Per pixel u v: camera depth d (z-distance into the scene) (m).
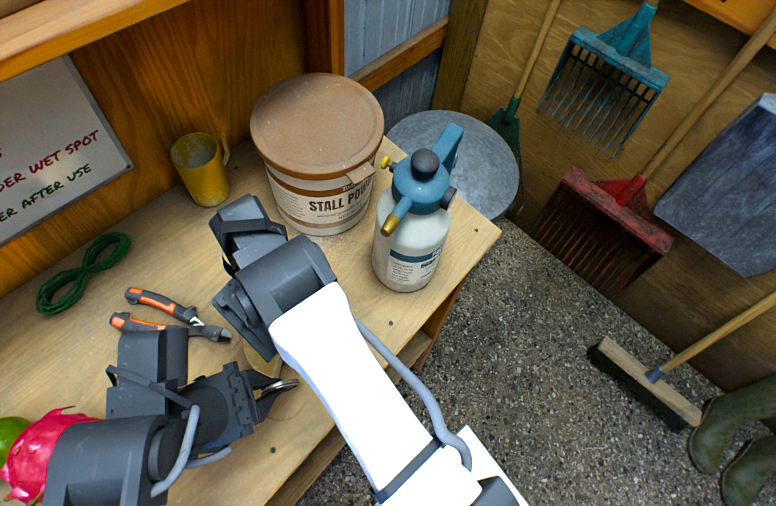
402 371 0.322
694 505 1.391
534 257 1.843
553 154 1.550
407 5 1.396
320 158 0.635
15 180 0.578
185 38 0.655
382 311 0.720
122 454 0.299
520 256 1.841
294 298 0.335
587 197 1.367
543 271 1.812
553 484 1.387
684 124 1.090
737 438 1.519
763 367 1.418
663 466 1.446
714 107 1.098
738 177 1.077
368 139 0.664
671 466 1.448
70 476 0.290
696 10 1.010
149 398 0.359
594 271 1.565
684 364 1.647
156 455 0.310
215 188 0.761
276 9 0.755
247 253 0.384
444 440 0.278
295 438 0.605
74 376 0.620
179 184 0.816
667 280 1.501
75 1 0.371
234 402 0.470
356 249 0.778
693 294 1.457
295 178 0.644
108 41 0.572
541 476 1.396
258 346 0.505
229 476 0.573
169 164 0.775
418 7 1.421
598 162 1.435
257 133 0.644
